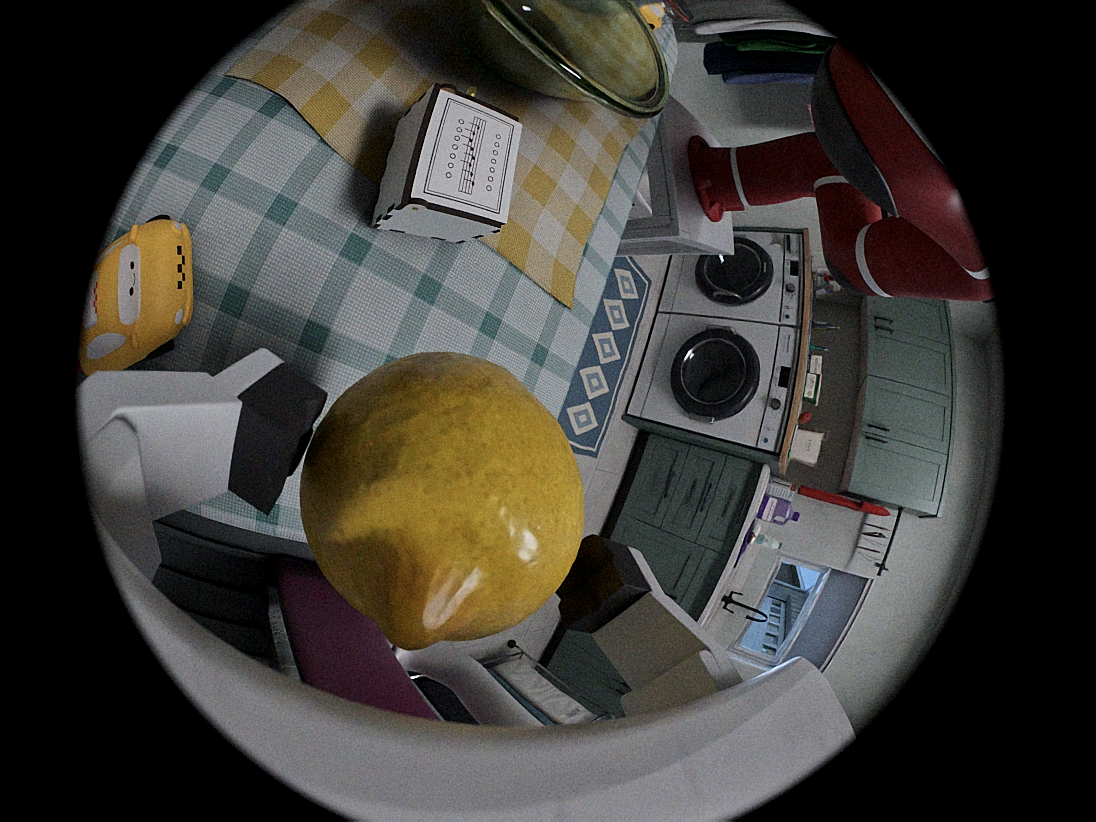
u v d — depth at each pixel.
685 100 1.079
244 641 0.113
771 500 1.658
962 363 0.894
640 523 1.953
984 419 0.623
